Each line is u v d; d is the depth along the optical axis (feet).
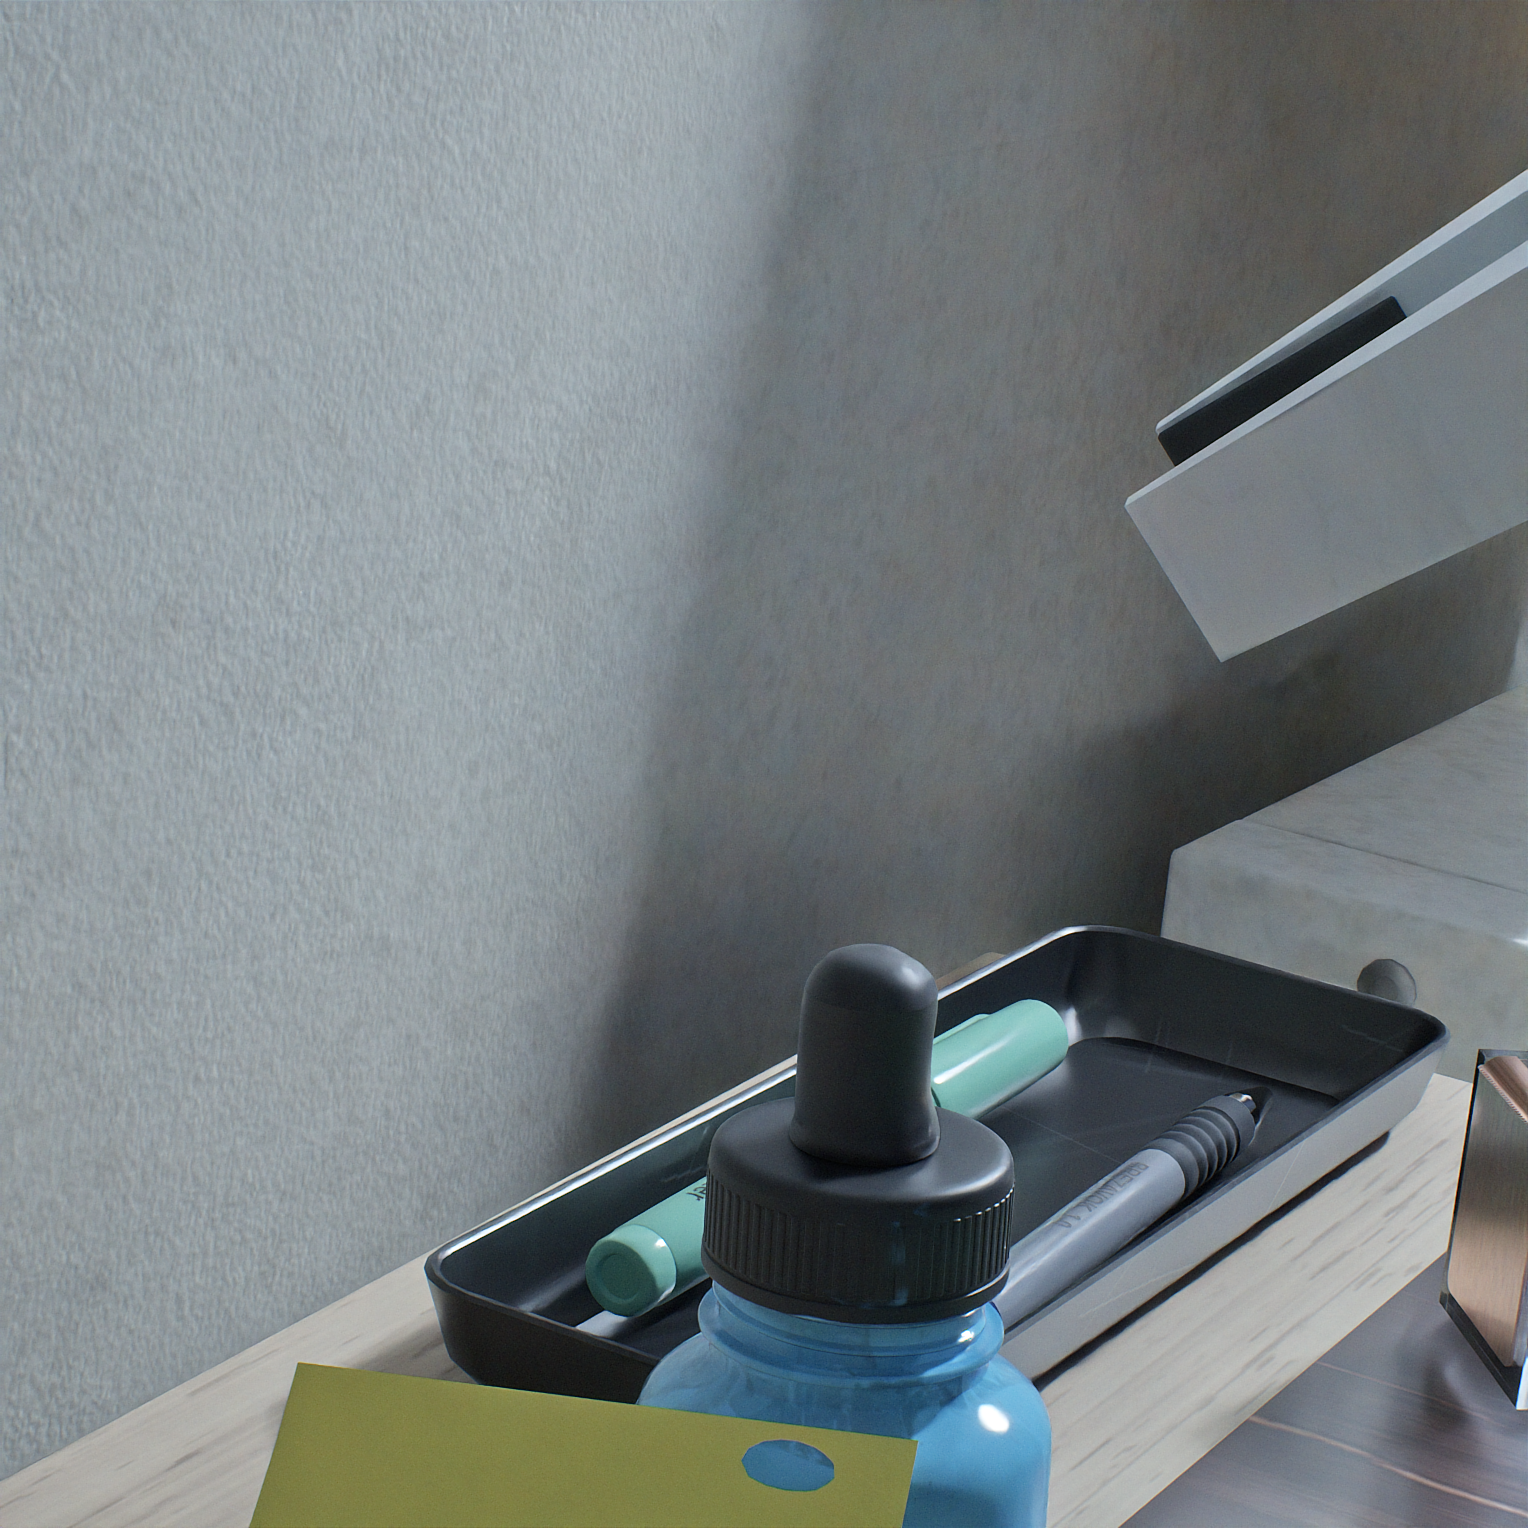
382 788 2.109
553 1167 2.355
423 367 2.055
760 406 2.366
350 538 2.033
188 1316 2.063
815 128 2.349
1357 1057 2.371
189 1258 2.052
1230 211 2.895
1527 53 3.353
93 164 1.796
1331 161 3.038
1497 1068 2.025
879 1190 1.576
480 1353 1.871
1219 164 2.860
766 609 2.428
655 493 2.284
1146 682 2.954
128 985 1.955
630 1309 1.959
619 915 2.356
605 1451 1.600
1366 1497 1.881
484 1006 2.247
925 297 2.516
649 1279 1.950
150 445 1.876
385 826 2.120
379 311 2.011
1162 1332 2.043
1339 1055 2.375
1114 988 2.439
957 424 2.594
